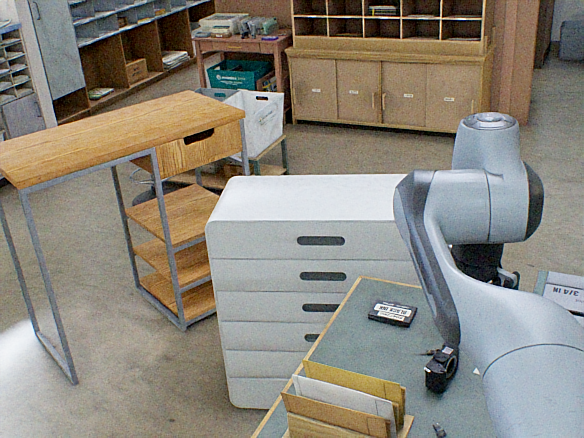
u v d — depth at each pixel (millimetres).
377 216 2257
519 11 4928
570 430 568
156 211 3329
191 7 8144
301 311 2452
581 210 3996
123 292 3572
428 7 5173
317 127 5603
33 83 5025
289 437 1485
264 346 2552
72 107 6359
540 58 6557
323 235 2290
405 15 4996
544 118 5395
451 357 1619
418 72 5040
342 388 1415
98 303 3496
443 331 719
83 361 3079
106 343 3187
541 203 818
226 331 2543
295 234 2303
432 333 1804
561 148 4835
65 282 3706
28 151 2757
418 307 1913
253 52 5529
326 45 5280
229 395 2695
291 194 2459
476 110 4957
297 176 2599
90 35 6329
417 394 1603
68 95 6359
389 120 5318
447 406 1561
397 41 5017
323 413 1402
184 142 3161
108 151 2689
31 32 4938
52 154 2705
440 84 4988
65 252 4011
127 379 2945
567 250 3613
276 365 2587
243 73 5688
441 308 713
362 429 1379
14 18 4833
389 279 2336
